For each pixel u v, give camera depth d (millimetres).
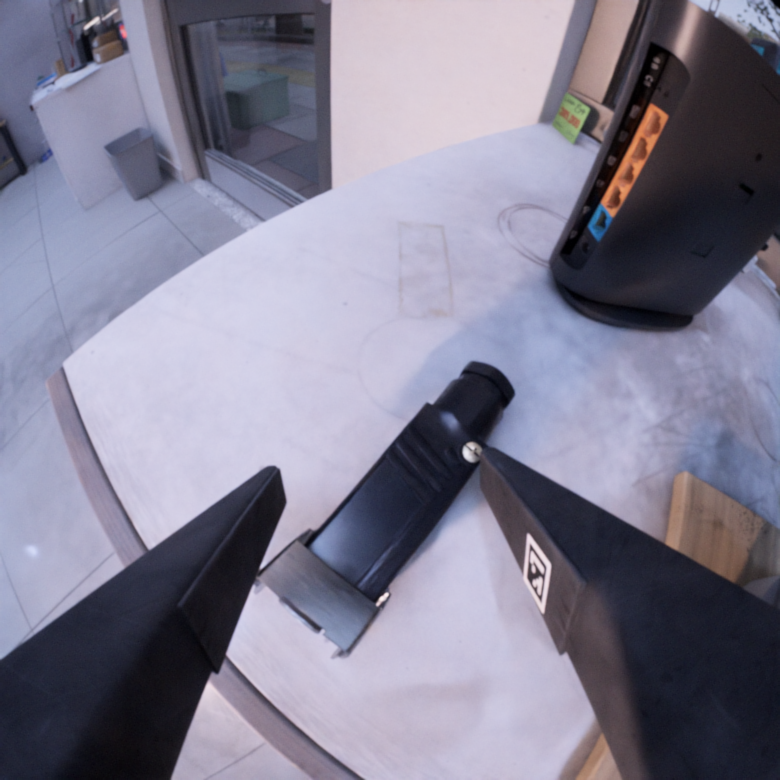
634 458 147
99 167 1241
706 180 93
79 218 1317
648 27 57
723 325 202
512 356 168
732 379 178
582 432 152
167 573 55
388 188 226
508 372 163
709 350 187
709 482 142
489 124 383
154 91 987
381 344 165
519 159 272
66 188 1492
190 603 50
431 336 169
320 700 98
